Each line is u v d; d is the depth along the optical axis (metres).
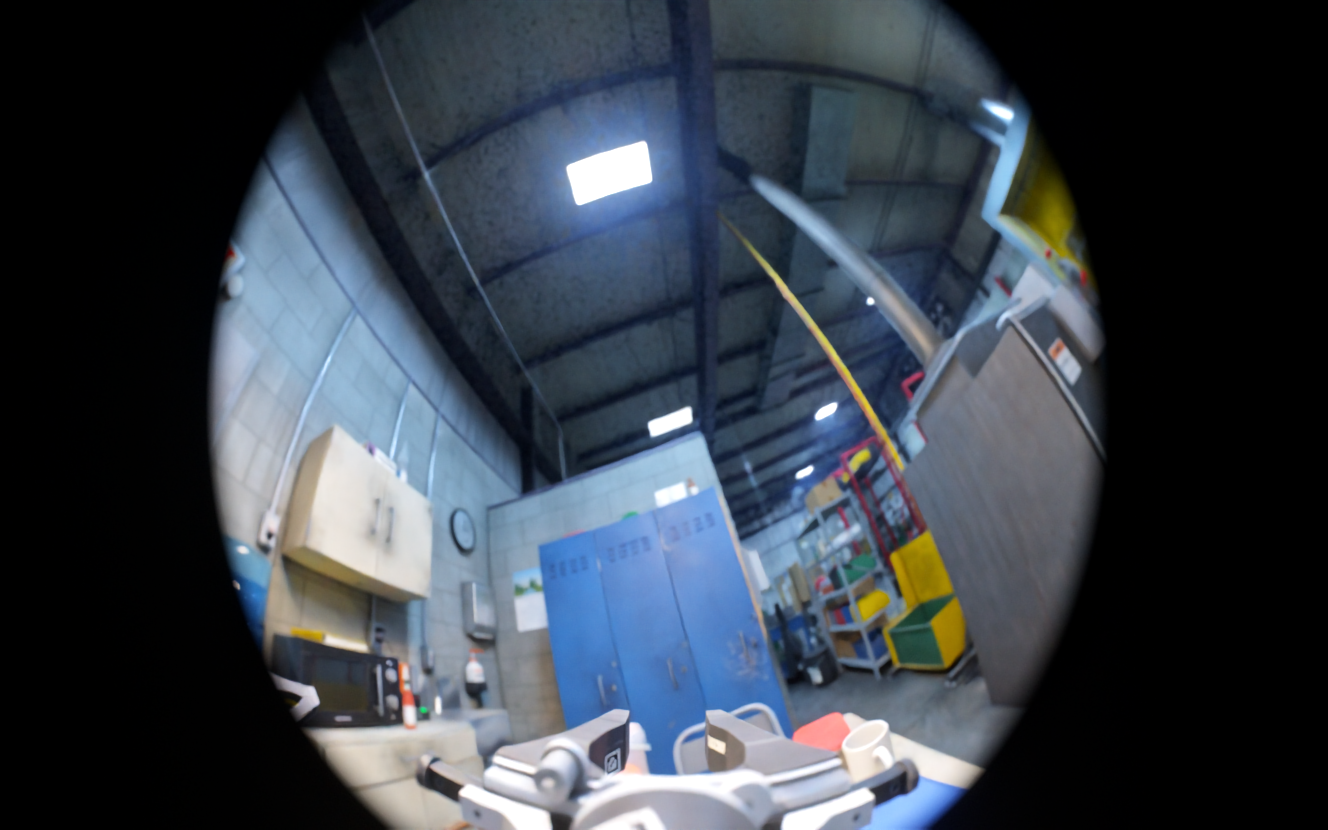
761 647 1.377
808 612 3.366
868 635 2.322
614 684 1.377
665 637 1.492
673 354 5.727
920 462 1.171
